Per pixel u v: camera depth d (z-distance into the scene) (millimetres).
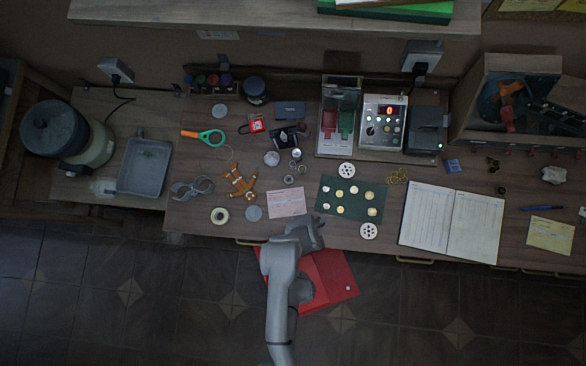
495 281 1681
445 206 998
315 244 843
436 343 1655
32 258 1910
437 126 929
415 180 1030
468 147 1034
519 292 1665
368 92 1073
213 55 1059
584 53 863
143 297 1817
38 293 1871
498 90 806
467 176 1019
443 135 957
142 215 1899
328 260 1755
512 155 1018
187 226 1066
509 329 1638
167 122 1309
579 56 877
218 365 1723
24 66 1198
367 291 1725
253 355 1718
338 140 1052
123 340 1786
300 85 1117
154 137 1303
